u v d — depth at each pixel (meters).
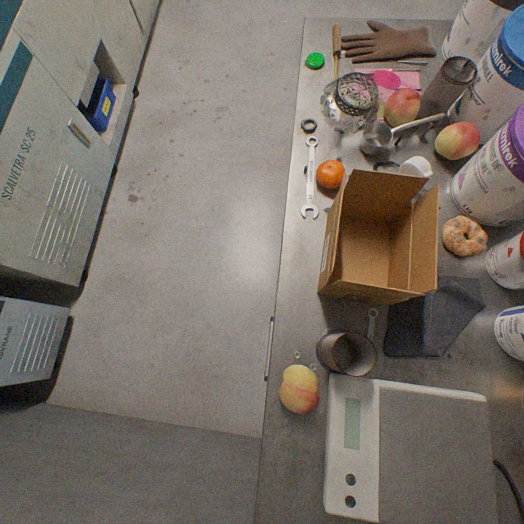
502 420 0.542
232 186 1.678
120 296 1.541
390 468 0.490
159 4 2.137
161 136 1.809
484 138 0.683
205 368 1.412
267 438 0.560
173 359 1.434
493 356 0.573
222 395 1.373
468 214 0.647
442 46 0.786
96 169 1.537
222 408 1.358
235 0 2.095
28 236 1.161
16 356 1.160
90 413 1.344
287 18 2.012
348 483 0.495
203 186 1.691
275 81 1.868
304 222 0.678
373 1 2.002
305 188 0.702
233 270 1.539
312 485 0.534
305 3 2.040
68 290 1.570
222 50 1.971
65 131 1.295
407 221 0.574
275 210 1.618
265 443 0.558
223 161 1.729
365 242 0.649
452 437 0.496
